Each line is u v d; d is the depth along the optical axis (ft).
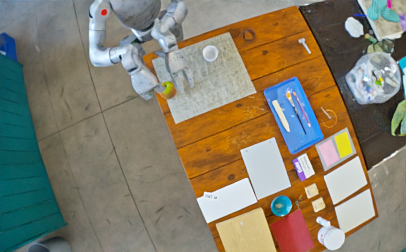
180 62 3.419
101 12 2.972
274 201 3.761
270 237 3.579
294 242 3.720
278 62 4.005
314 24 4.184
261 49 4.025
